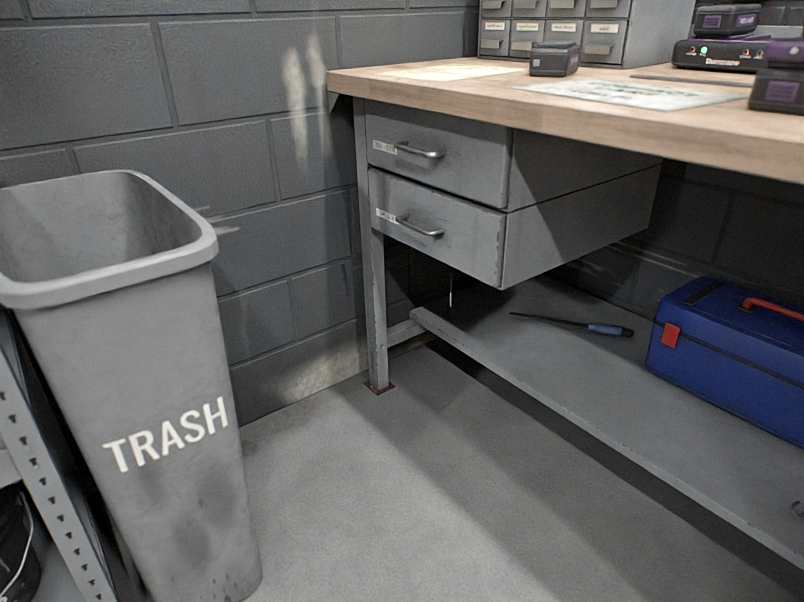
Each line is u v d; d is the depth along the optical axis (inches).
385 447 56.39
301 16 46.60
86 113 39.74
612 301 67.84
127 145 42.19
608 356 56.07
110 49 39.16
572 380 52.65
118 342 27.40
